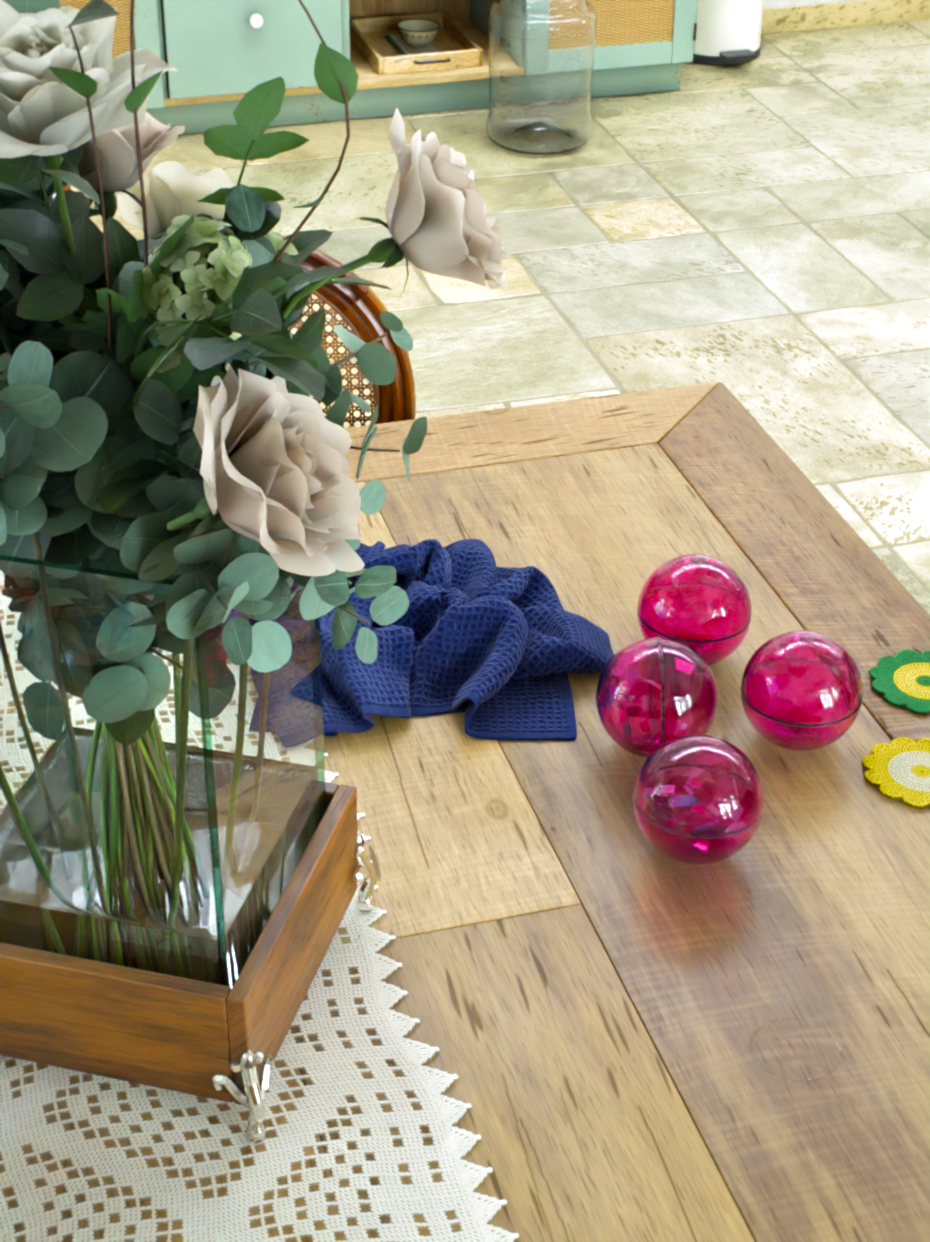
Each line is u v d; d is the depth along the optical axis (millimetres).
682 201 4934
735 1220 1311
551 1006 1475
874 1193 1330
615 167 5126
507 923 1551
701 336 4290
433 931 1544
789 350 4234
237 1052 1334
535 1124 1380
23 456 1106
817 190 4997
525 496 2104
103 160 1216
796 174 5089
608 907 1566
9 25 1111
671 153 5212
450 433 2220
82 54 1083
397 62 5370
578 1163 1351
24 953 1347
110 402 1161
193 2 5089
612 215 4856
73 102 1085
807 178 5065
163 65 1127
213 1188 1330
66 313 1168
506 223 4811
